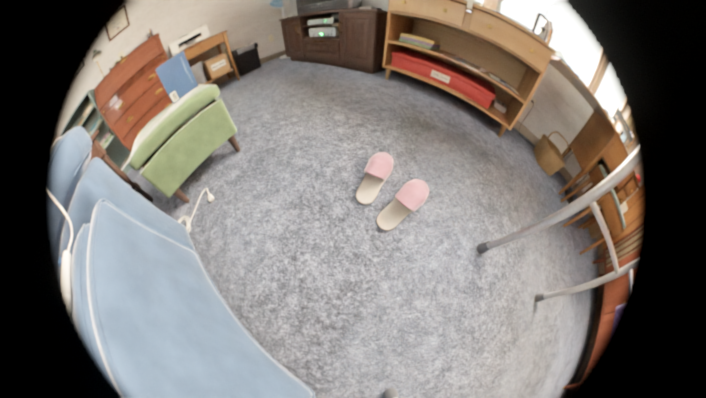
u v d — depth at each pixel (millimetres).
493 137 806
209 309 221
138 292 85
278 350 327
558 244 417
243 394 96
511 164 687
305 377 288
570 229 443
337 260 468
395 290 421
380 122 790
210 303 240
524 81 520
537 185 618
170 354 65
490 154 713
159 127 302
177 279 200
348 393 262
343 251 481
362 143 705
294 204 558
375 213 541
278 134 752
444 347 318
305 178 612
